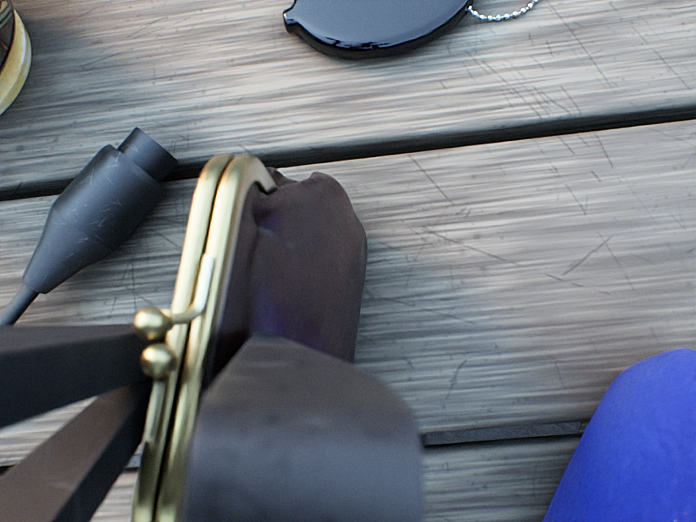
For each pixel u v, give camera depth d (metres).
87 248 0.183
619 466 0.134
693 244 0.182
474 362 0.181
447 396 0.179
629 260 0.183
